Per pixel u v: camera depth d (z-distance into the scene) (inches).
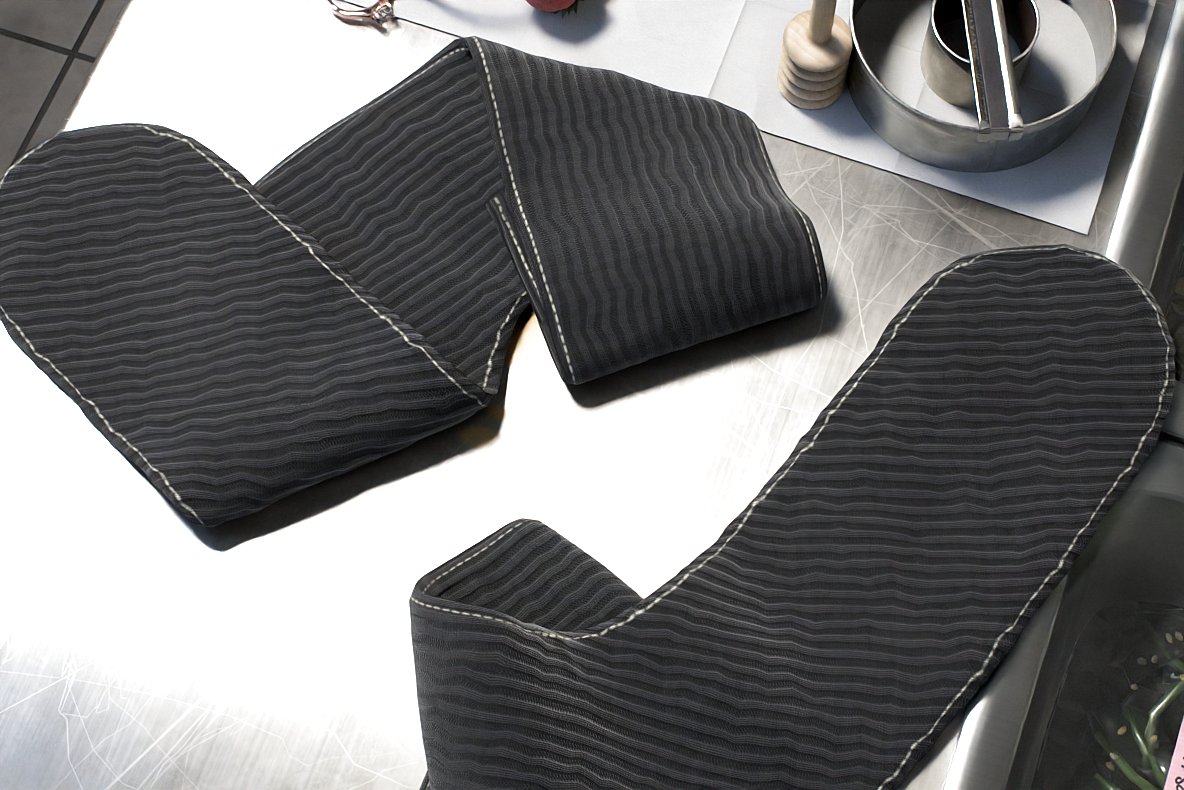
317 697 22.42
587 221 23.53
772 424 23.61
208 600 22.80
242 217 24.09
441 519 23.17
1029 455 23.16
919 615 22.58
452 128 24.72
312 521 23.14
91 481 23.29
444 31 25.45
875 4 25.62
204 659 22.56
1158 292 26.50
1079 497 22.86
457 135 24.69
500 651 21.05
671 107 24.31
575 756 21.15
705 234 23.33
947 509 23.04
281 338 23.35
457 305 23.80
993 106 23.94
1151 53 25.45
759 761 21.75
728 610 22.28
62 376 23.57
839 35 24.25
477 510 23.21
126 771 22.10
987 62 24.15
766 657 22.12
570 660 21.62
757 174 24.13
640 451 23.48
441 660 21.25
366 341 23.21
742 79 25.21
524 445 23.50
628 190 23.78
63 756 22.15
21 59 63.82
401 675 22.52
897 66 25.30
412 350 23.00
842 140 24.91
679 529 23.15
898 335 23.81
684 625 22.01
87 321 23.80
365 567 22.96
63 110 63.17
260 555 22.99
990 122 23.86
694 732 21.72
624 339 23.29
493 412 23.61
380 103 24.86
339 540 23.07
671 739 21.73
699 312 23.38
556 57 25.29
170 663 22.54
